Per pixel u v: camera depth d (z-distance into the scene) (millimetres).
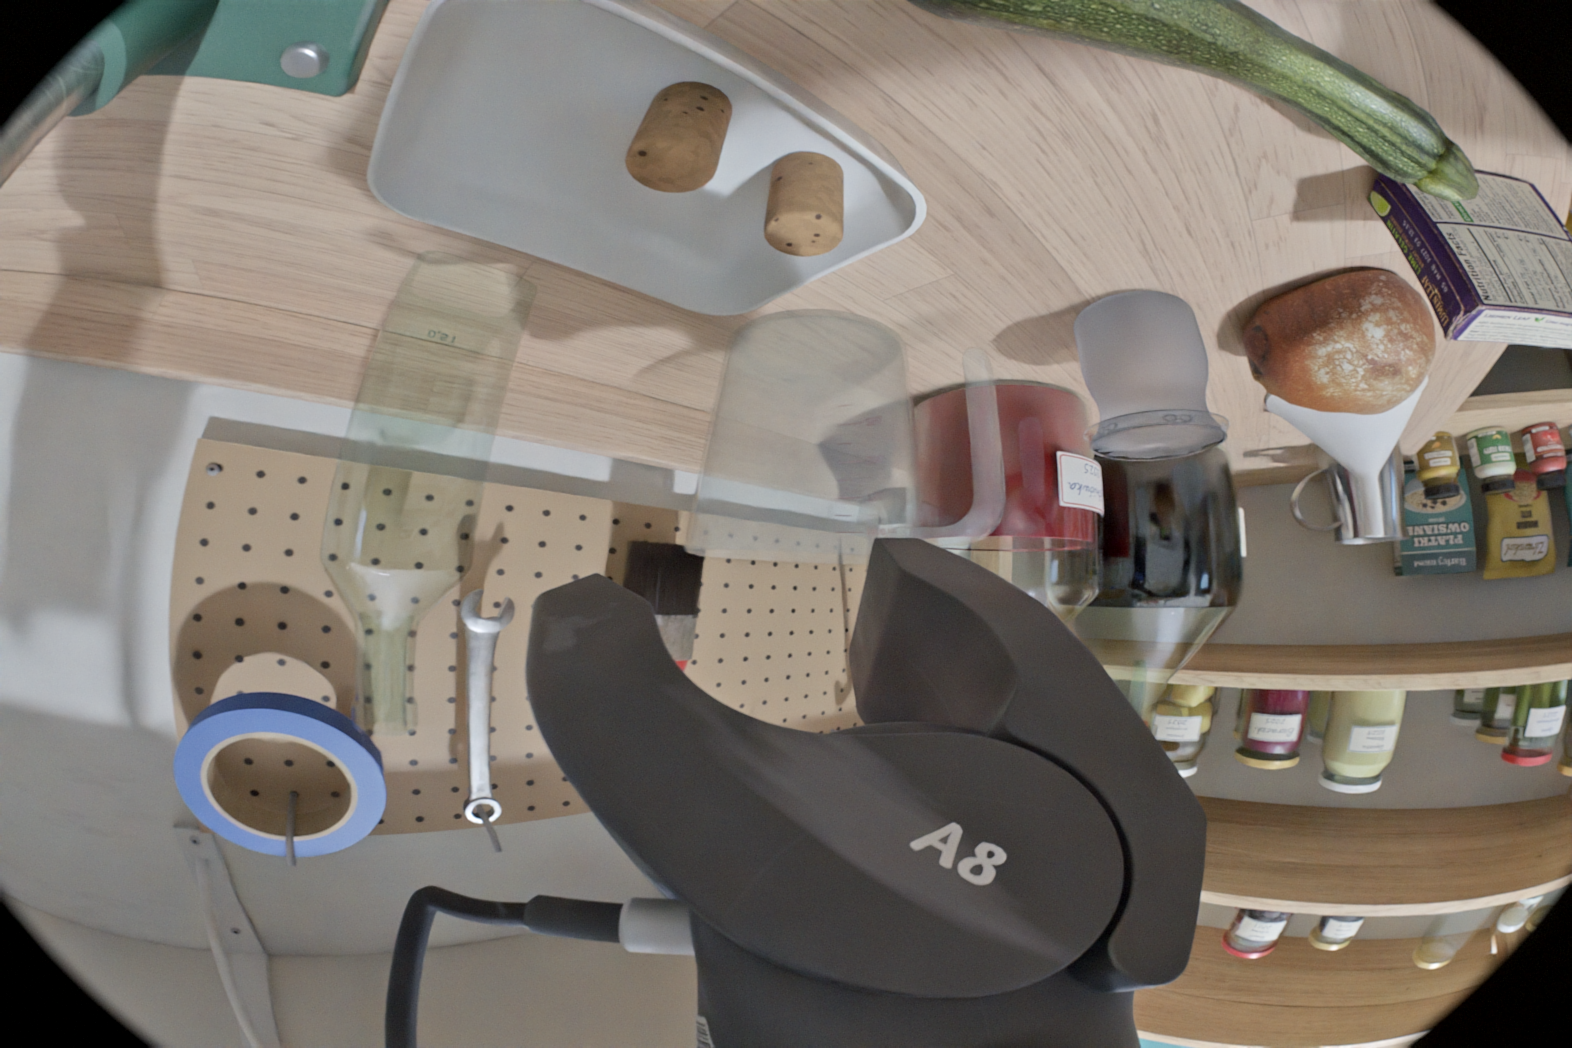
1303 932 359
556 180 140
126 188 73
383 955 188
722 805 55
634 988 220
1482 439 270
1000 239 169
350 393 240
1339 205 95
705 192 150
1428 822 277
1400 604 469
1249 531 681
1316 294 139
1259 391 262
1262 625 637
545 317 250
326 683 221
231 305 187
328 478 235
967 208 153
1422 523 404
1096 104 93
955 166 132
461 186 131
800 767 61
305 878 183
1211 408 305
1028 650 82
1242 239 133
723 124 104
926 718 115
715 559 409
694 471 407
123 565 156
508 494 307
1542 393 170
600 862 322
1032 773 59
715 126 100
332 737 181
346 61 63
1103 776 57
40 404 112
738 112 112
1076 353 258
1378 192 75
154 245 118
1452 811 265
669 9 74
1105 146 109
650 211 161
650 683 75
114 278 126
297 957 146
